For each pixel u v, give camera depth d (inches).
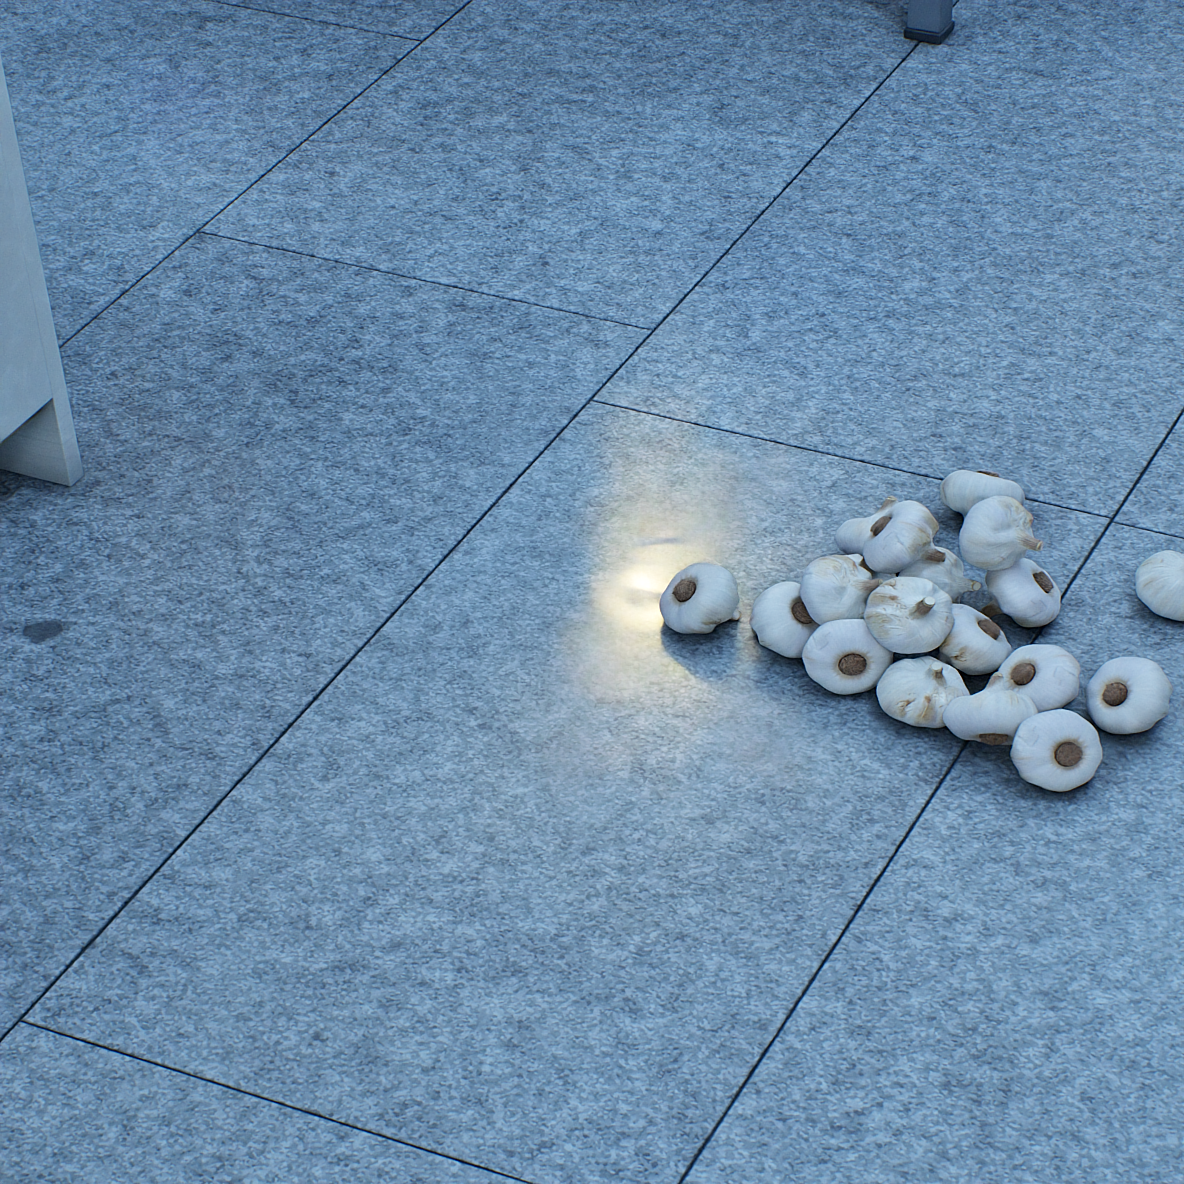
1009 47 112.74
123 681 84.51
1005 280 100.05
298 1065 72.99
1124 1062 72.57
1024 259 101.05
